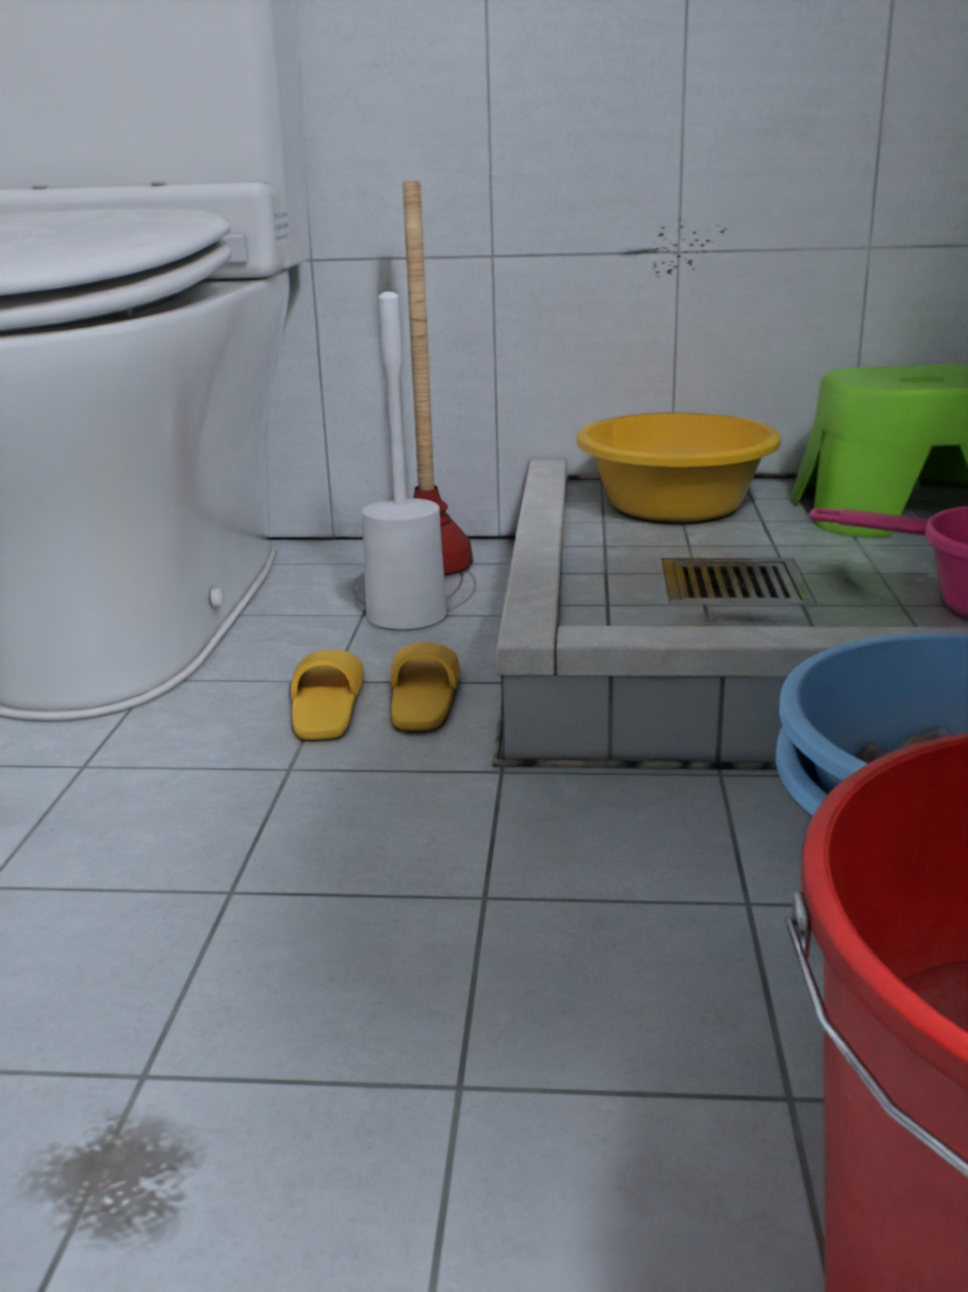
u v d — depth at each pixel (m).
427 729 1.171
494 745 1.144
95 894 0.930
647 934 0.863
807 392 1.639
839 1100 0.467
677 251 1.581
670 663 1.056
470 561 1.636
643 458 1.419
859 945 0.414
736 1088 0.720
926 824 0.558
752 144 1.523
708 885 0.918
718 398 1.652
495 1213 0.640
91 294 1.005
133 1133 0.698
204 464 1.295
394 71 1.522
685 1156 0.672
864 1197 0.455
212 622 1.400
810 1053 0.745
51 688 1.213
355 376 1.678
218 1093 0.728
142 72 1.359
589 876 0.934
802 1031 0.764
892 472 1.403
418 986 0.816
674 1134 0.687
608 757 1.102
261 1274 0.609
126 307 1.036
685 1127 0.692
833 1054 0.469
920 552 1.365
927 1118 0.400
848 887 0.524
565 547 1.419
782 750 0.886
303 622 1.461
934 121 1.497
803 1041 0.756
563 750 1.102
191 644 1.330
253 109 1.367
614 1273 0.604
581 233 1.581
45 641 1.187
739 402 1.652
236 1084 0.734
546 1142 0.684
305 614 1.487
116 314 1.072
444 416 1.691
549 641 1.070
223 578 1.436
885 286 1.578
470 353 1.654
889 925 0.562
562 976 0.822
